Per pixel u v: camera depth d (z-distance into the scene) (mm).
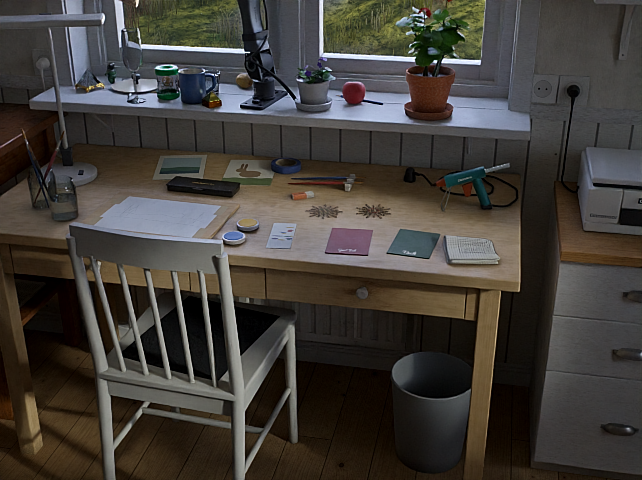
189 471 2519
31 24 2272
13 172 2632
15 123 2648
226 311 1957
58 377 2954
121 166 2649
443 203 2383
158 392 2166
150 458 2571
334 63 2738
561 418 2369
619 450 2375
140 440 2647
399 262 2056
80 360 3049
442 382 2607
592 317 2223
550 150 2559
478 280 1989
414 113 2439
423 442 2453
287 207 2358
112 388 2203
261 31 2534
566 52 2432
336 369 2997
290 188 2484
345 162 2680
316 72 2527
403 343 2849
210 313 2441
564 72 2456
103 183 2521
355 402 2823
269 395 2859
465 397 2407
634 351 2225
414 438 2460
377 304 2128
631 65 2411
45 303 2887
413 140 2633
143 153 2756
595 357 2269
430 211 2332
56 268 2282
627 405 2310
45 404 2815
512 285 1976
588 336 2248
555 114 2505
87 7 2795
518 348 2861
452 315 2098
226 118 2522
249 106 2537
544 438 2408
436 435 2433
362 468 2530
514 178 2554
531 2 2383
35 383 2922
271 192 2457
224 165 2656
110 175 2580
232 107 2558
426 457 2477
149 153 2756
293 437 2623
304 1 2667
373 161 2688
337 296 2142
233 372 2053
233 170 2613
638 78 2422
